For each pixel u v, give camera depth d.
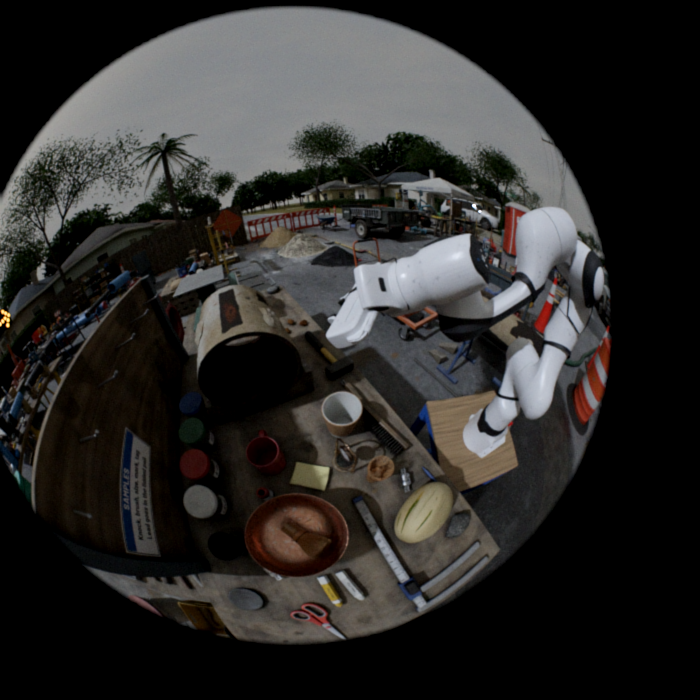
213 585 0.130
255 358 0.756
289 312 1.091
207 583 0.132
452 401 0.587
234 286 0.687
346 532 0.230
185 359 0.869
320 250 5.191
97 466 0.162
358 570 0.171
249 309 0.540
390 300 0.265
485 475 0.297
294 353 0.523
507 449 0.314
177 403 0.641
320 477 0.399
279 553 0.228
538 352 0.567
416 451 0.400
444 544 0.145
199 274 1.041
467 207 7.934
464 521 0.160
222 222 6.764
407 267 0.246
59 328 2.538
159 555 0.123
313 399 0.621
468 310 0.236
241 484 0.409
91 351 0.277
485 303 0.235
